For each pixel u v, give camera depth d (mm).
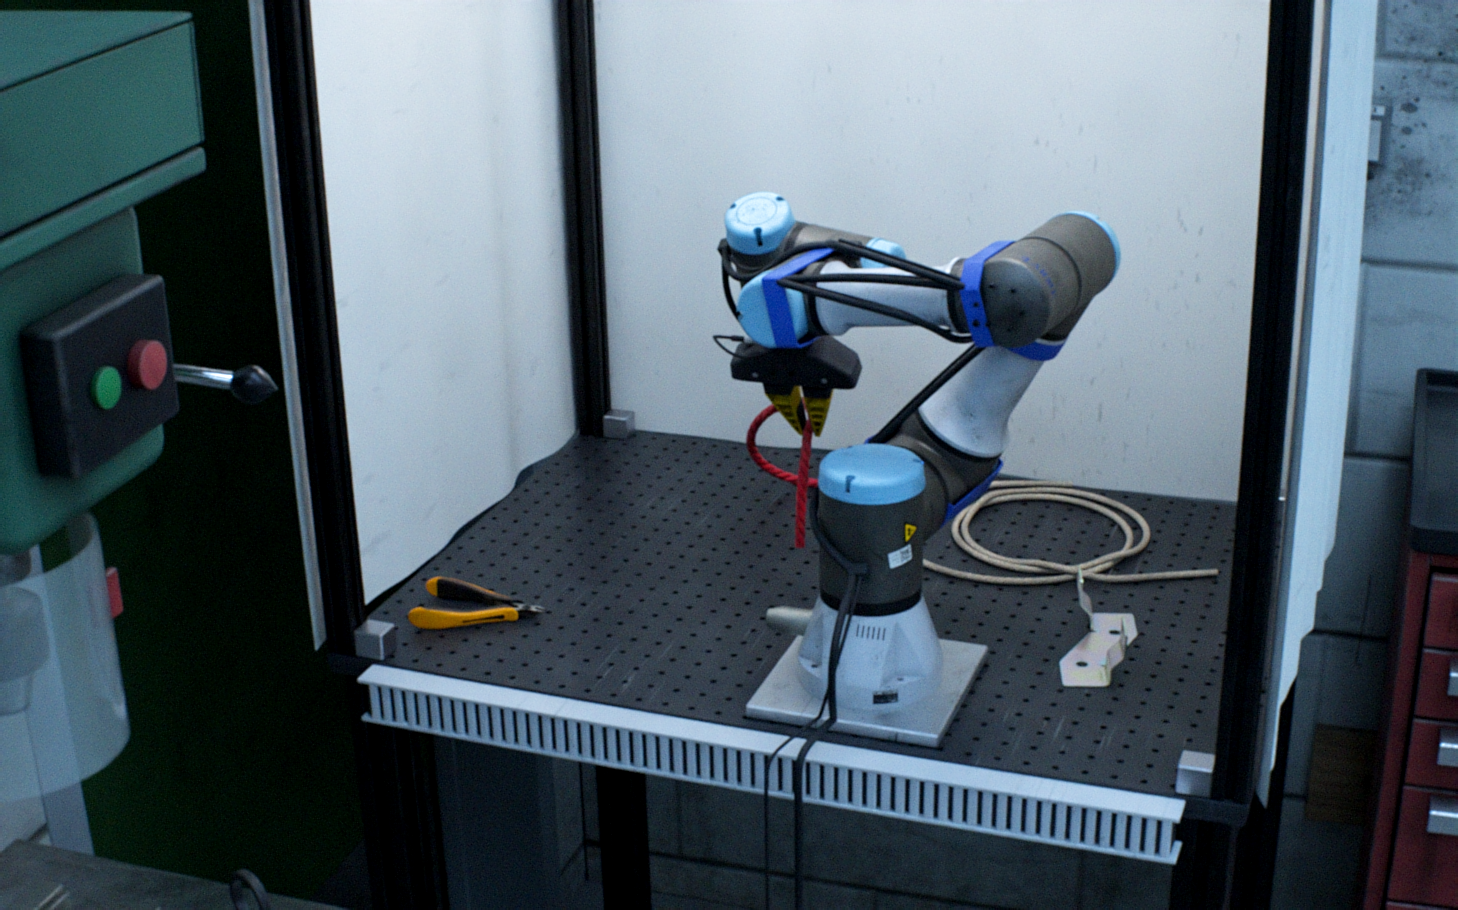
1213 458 2194
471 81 2067
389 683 1875
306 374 1816
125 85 1036
